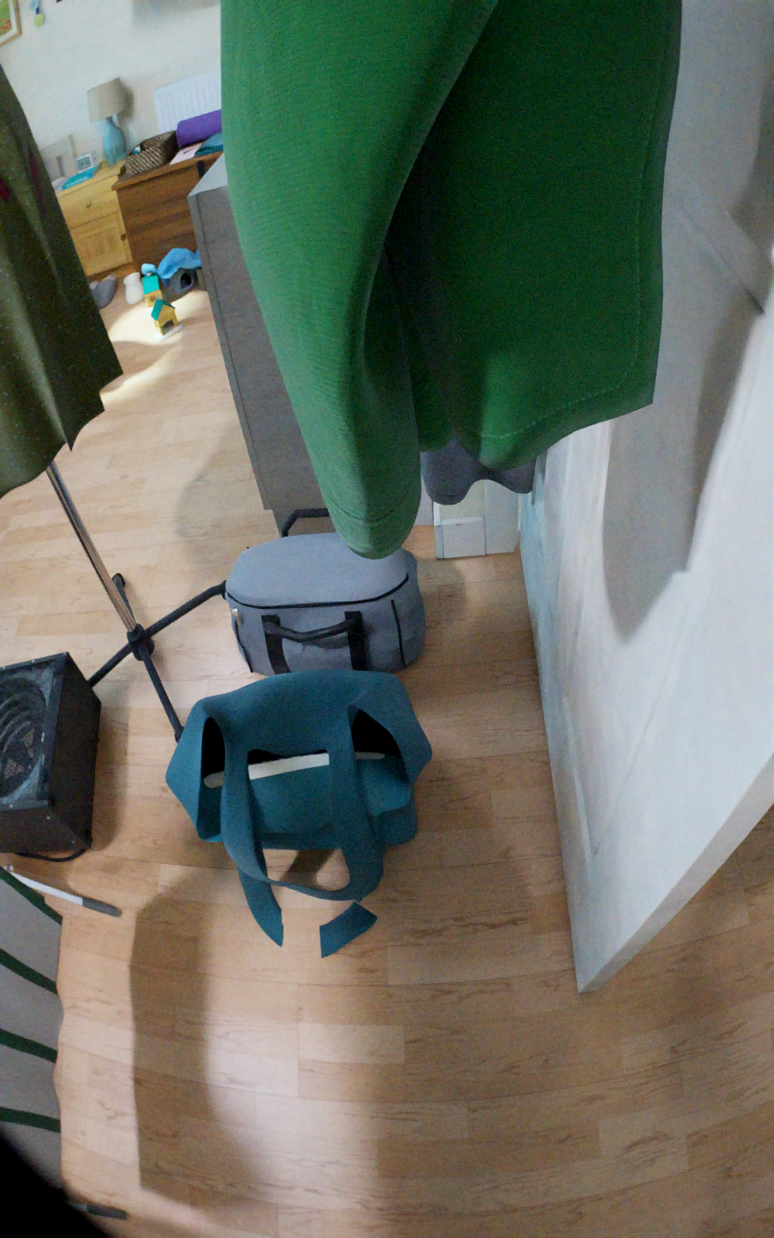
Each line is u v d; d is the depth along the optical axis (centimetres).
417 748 85.7
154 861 97.7
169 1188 60.2
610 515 60.3
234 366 114.0
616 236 22.9
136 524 150.6
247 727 89.4
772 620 27.9
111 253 242.8
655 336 26.7
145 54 209.9
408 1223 61.3
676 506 41.7
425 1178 66.4
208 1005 82.4
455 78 15.7
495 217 21.0
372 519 30.3
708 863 39.7
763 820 99.4
